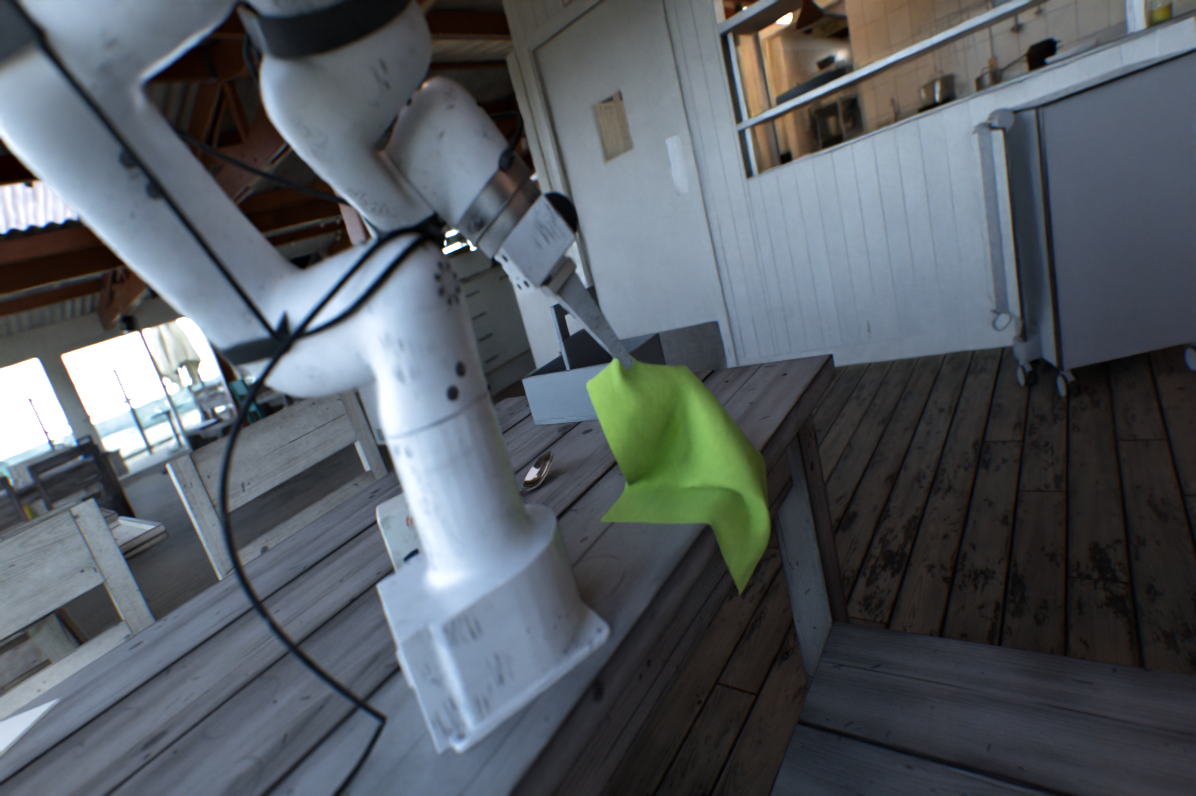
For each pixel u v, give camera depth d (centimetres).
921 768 59.7
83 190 32.1
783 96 290.6
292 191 678.5
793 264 312.7
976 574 148.7
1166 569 130.6
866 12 562.0
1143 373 205.0
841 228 291.8
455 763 37.1
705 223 335.5
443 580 40.8
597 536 57.6
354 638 56.1
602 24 340.5
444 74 643.9
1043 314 212.9
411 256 36.9
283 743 45.1
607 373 55.9
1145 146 182.6
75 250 558.7
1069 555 143.6
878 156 271.4
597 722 39.4
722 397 81.4
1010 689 64.0
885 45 561.0
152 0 25.4
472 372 39.8
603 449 79.1
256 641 63.2
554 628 41.2
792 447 79.8
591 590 49.4
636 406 55.6
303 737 44.9
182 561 423.6
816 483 82.8
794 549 85.0
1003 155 197.2
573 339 94.1
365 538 80.5
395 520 54.6
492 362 566.1
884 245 281.9
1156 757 53.4
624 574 49.9
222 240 38.0
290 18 35.1
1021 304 206.3
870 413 251.1
